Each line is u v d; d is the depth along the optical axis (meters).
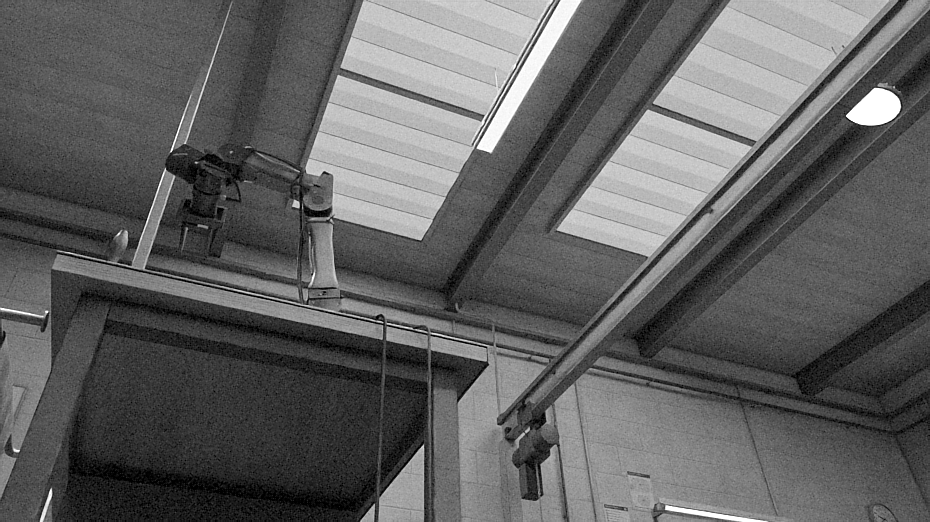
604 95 4.293
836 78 3.088
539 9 4.084
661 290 3.934
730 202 3.547
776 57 4.361
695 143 4.860
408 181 5.063
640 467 5.754
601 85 4.239
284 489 1.636
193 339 1.112
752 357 6.956
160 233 5.324
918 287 6.177
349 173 4.977
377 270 5.840
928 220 5.539
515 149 4.905
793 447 6.605
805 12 4.123
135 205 5.223
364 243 5.590
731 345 6.792
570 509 5.256
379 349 1.216
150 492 1.492
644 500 5.566
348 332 1.178
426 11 4.077
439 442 1.163
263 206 5.264
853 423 7.012
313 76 4.428
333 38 4.232
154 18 4.109
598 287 6.074
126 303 1.096
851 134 4.860
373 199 5.188
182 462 1.521
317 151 4.837
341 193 5.136
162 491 1.502
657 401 6.281
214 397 1.322
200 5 4.052
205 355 1.217
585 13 4.147
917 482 6.978
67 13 4.071
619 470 5.652
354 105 4.558
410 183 5.078
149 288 1.084
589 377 6.137
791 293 6.199
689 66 4.395
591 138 4.847
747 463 6.249
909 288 6.187
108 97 4.508
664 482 5.756
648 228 5.488
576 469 5.496
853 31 4.224
